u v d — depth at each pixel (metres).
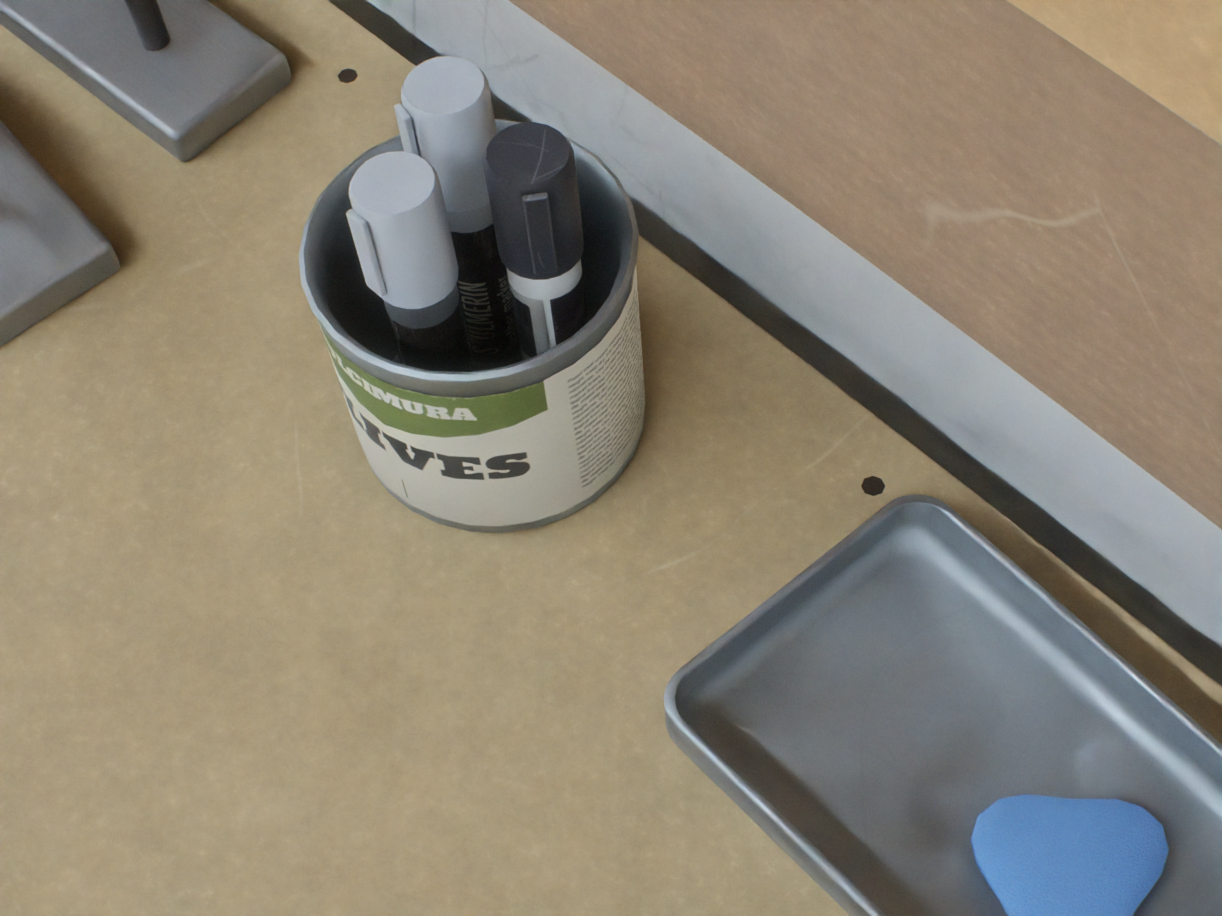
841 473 0.559
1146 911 0.484
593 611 0.540
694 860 0.502
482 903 0.499
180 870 0.507
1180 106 0.312
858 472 0.558
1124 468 0.527
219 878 0.505
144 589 0.551
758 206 0.585
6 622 0.547
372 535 0.556
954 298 0.523
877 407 0.618
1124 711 0.511
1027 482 0.576
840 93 0.494
